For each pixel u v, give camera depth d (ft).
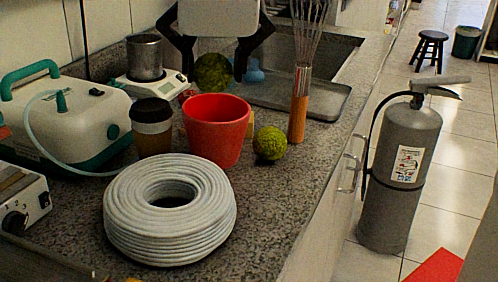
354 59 3.873
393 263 5.795
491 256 1.404
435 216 6.655
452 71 11.911
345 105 3.069
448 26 15.737
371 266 5.733
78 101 2.243
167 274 1.711
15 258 1.450
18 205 1.776
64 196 2.091
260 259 1.799
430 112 5.112
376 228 5.792
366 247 6.016
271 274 1.734
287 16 5.476
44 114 2.116
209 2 1.706
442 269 2.005
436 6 18.281
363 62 3.818
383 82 11.045
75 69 2.895
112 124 2.258
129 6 3.327
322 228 3.116
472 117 9.576
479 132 9.002
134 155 2.417
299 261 2.482
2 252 1.471
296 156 2.478
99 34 3.099
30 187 1.814
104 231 1.900
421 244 6.124
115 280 1.676
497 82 11.373
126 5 3.292
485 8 18.351
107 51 3.146
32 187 1.823
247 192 2.176
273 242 1.886
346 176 3.819
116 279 1.680
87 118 2.125
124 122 2.349
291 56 4.809
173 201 2.093
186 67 1.915
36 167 2.283
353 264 5.749
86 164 2.159
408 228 5.800
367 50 4.096
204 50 3.909
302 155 2.489
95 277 1.397
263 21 1.858
